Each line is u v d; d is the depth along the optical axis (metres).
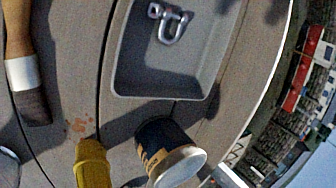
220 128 0.242
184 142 0.157
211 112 0.263
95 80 0.124
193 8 0.137
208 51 0.180
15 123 0.075
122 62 0.129
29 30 0.056
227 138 0.227
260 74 0.178
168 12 0.109
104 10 0.093
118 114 0.162
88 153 0.130
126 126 0.179
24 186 0.097
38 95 0.079
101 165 0.128
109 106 0.149
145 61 0.143
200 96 0.190
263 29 0.164
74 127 0.132
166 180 0.142
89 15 0.088
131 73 0.141
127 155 0.210
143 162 0.159
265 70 0.170
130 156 0.216
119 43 0.091
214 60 0.174
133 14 0.108
